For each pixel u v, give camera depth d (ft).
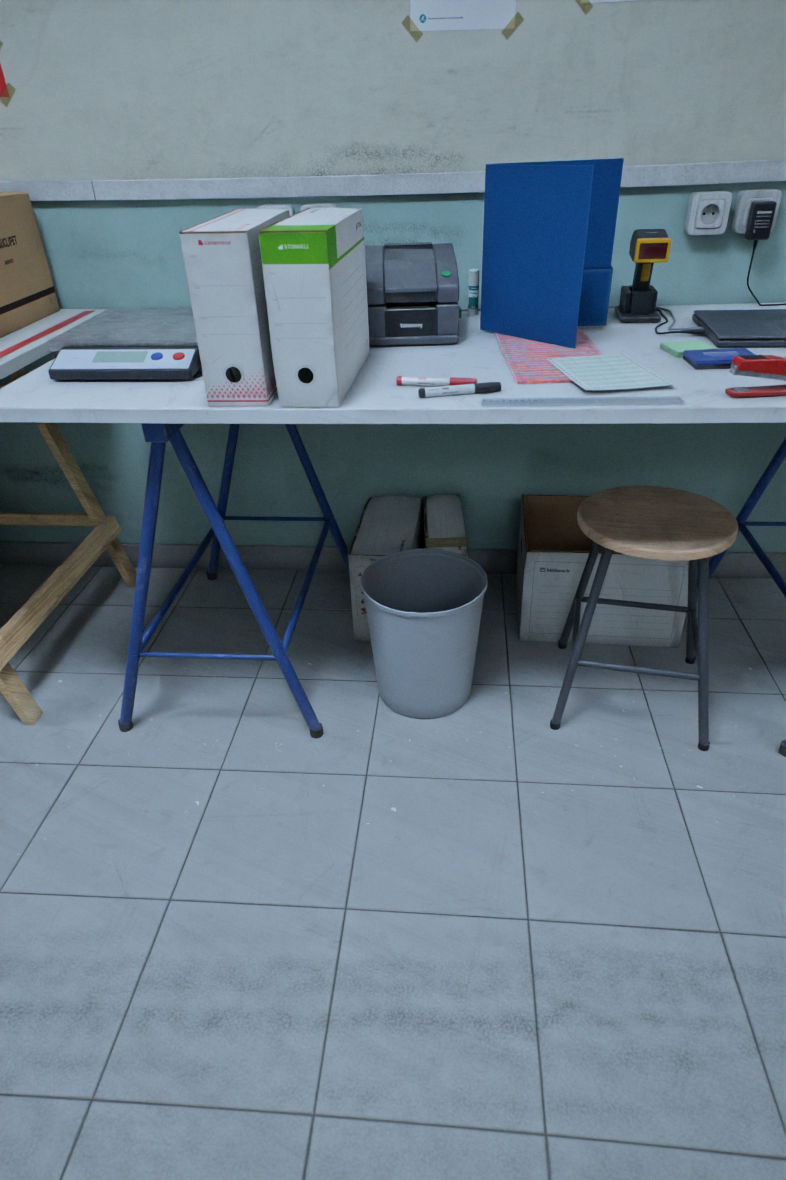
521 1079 3.399
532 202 4.590
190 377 4.389
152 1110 3.341
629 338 4.981
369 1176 3.112
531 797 4.788
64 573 6.103
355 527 7.075
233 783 4.966
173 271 6.013
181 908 4.183
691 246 5.618
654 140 5.300
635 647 6.117
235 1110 3.334
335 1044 3.545
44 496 7.181
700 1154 3.151
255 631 6.472
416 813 4.702
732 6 4.904
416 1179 3.099
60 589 6.014
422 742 5.241
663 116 5.226
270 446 6.719
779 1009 3.637
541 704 5.549
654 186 5.401
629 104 5.205
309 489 6.909
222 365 3.877
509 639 6.261
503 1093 3.353
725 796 4.759
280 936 4.018
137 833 4.637
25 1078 3.474
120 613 6.778
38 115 5.541
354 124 5.395
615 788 4.835
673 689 5.655
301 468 6.806
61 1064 3.517
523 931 4.003
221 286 3.676
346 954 3.920
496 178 4.718
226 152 5.554
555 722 5.288
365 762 5.093
